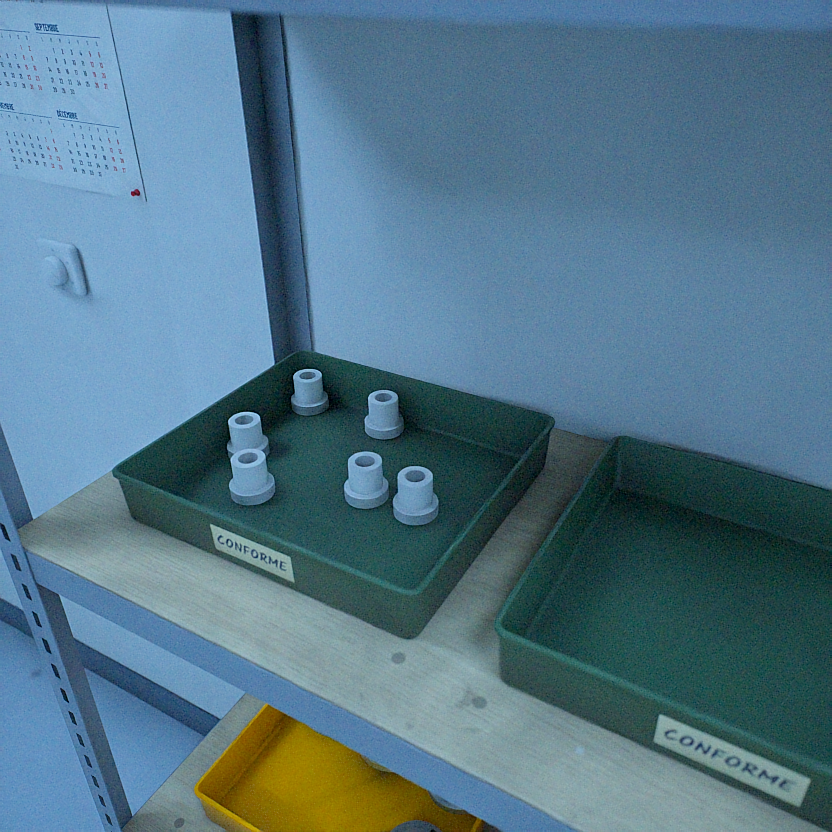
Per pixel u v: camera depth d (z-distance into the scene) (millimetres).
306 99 874
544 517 755
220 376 1179
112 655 1869
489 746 541
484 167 803
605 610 646
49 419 1501
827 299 695
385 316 961
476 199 824
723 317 749
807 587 668
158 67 962
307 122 888
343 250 946
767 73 640
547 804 505
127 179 1079
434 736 548
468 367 932
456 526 741
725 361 768
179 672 1727
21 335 1411
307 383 900
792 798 489
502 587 674
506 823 526
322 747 1099
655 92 688
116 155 1068
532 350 875
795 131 649
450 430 877
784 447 778
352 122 858
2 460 720
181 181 1032
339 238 941
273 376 908
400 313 946
